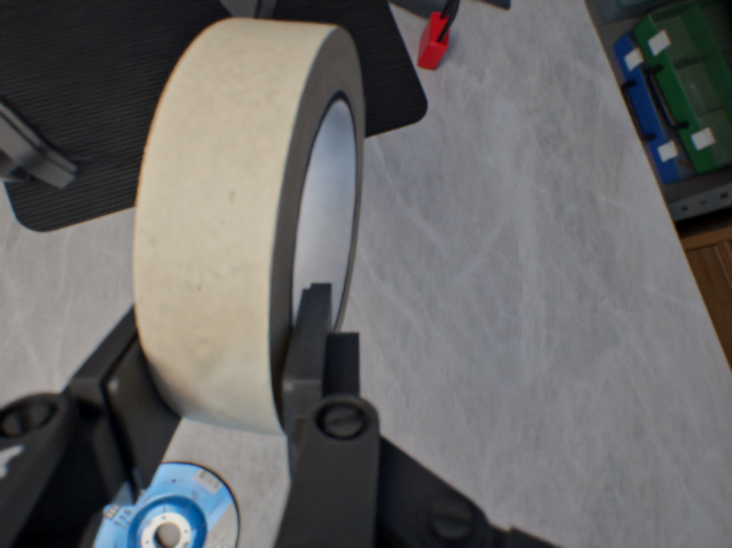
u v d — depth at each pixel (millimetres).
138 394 89
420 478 71
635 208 535
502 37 532
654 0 981
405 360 457
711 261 734
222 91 85
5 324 393
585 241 516
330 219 171
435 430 453
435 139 497
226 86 85
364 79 487
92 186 419
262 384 89
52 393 78
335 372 94
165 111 84
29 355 393
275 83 85
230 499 403
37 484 66
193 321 85
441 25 469
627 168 541
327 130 147
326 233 172
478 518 65
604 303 510
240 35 95
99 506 82
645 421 500
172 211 81
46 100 422
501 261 492
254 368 87
